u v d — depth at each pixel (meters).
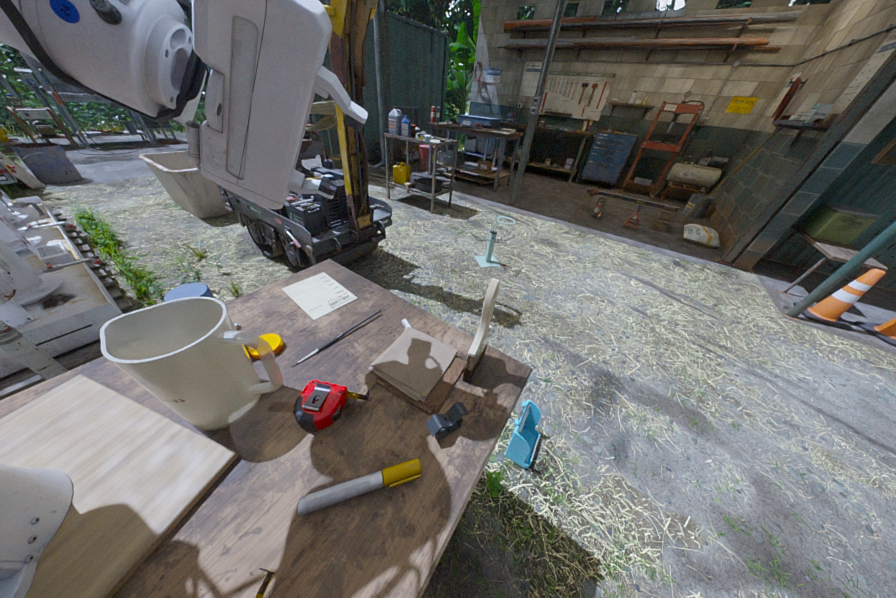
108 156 4.358
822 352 1.827
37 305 1.292
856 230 2.294
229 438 0.348
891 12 2.265
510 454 1.097
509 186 4.809
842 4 3.176
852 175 2.449
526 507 0.992
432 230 2.980
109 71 0.178
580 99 5.100
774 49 3.688
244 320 0.519
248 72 0.205
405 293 2.001
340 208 1.794
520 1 5.004
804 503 1.076
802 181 2.361
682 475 1.125
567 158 5.742
